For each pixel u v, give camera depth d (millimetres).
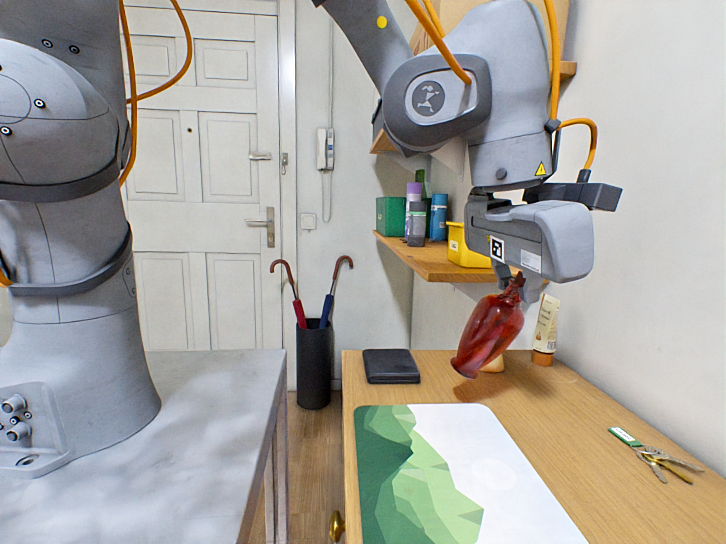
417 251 1060
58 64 279
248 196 1969
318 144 1912
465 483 379
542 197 414
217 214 1965
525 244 384
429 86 345
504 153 367
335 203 1999
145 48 1794
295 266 2036
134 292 413
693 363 452
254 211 1976
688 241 461
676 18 481
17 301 343
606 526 335
